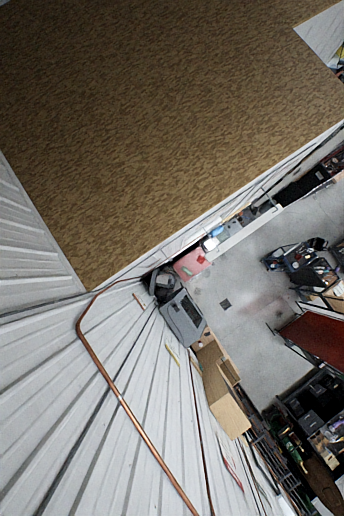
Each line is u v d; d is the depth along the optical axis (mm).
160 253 1415
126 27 1092
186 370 1682
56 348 566
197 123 1023
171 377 1257
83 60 1068
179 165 997
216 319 3494
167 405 947
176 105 1035
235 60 1066
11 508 286
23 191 963
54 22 1098
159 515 508
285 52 1072
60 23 1097
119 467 503
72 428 458
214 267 3596
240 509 937
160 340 1540
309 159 2140
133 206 974
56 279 776
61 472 373
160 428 786
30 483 326
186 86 1048
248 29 1090
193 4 1110
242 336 3461
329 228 3674
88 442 469
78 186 986
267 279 3571
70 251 949
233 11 1104
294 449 2467
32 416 397
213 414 1567
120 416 627
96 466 439
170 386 1151
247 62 1065
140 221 965
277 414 3073
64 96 1043
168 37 1084
